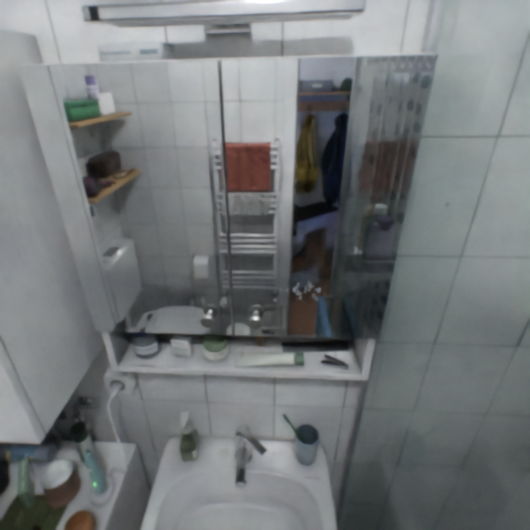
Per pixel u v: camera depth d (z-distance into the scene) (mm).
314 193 544
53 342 649
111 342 753
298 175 533
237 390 976
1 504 911
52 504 890
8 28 589
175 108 498
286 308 654
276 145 514
